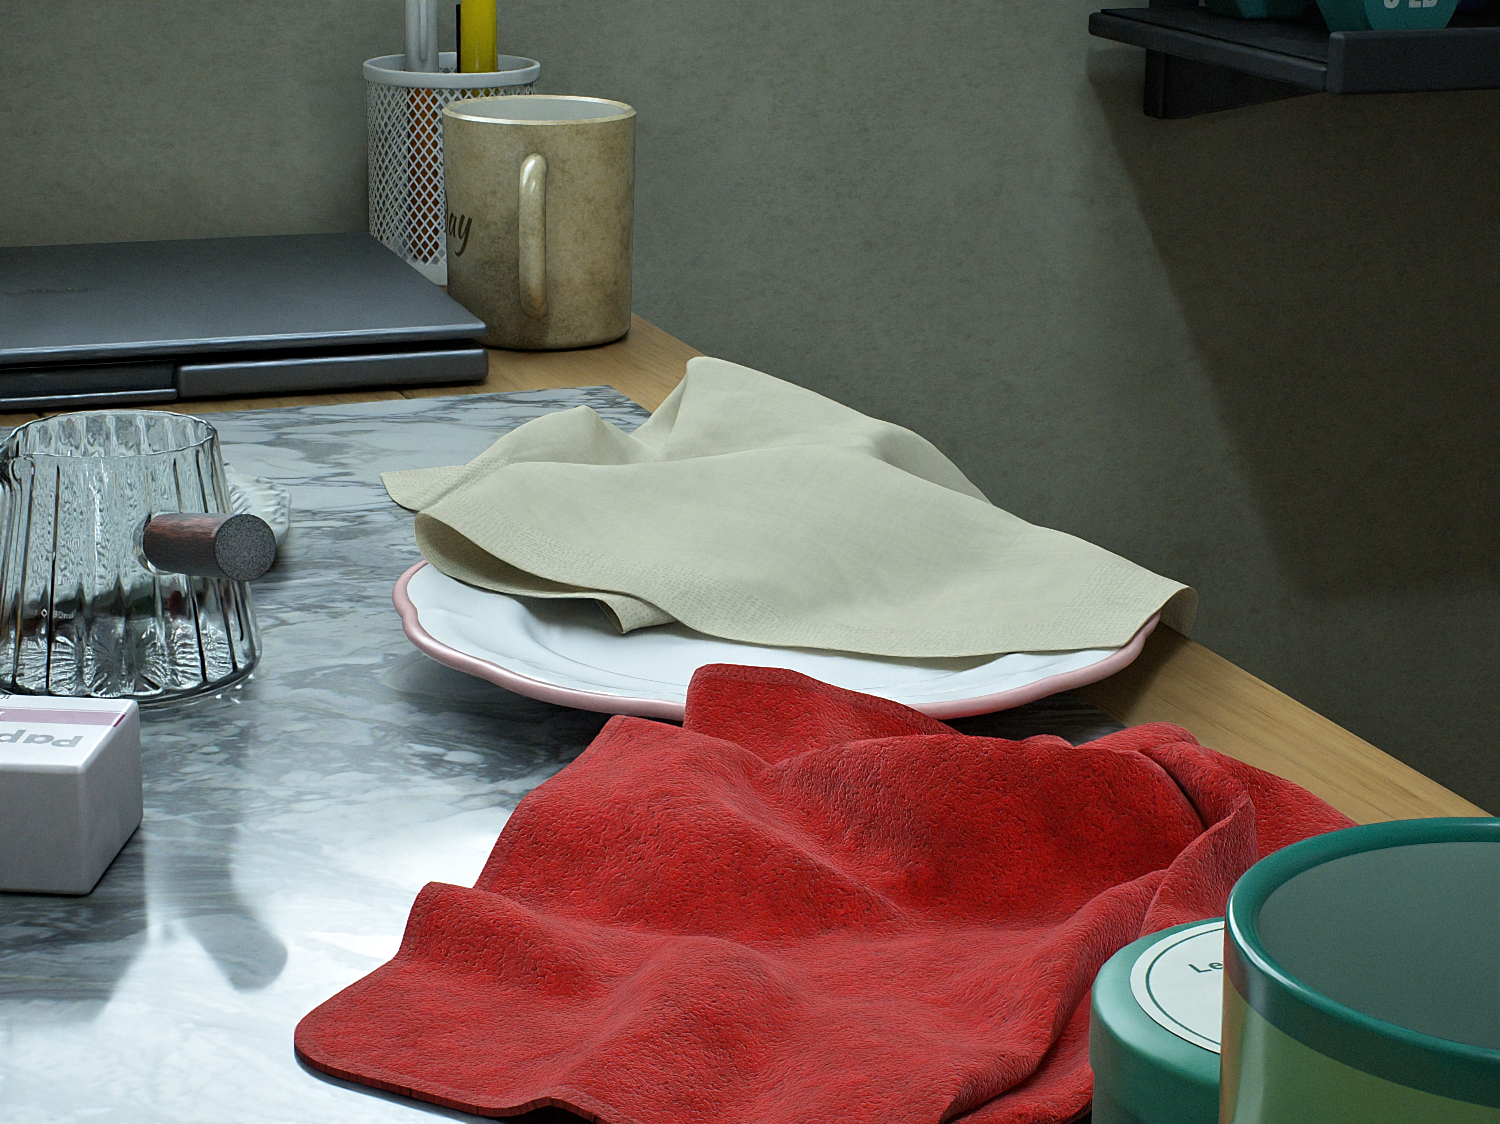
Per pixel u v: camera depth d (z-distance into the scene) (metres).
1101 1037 0.539
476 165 1.281
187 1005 0.659
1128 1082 0.531
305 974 0.675
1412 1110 0.395
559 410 1.188
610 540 0.927
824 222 1.608
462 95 1.451
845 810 0.725
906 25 1.596
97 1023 0.649
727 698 0.782
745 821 0.713
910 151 1.615
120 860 0.737
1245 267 1.707
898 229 1.625
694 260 1.587
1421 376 1.769
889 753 0.719
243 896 0.717
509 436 1.048
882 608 0.913
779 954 0.684
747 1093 0.616
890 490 0.954
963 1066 0.602
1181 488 1.730
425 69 1.448
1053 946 0.646
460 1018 0.649
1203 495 1.737
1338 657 1.800
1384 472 1.777
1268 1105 0.415
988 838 0.703
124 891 0.719
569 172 1.277
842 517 0.942
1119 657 0.836
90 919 0.703
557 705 0.852
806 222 1.604
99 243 1.383
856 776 0.724
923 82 1.608
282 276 1.317
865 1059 0.614
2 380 1.180
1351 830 0.462
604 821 0.720
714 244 1.589
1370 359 1.753
